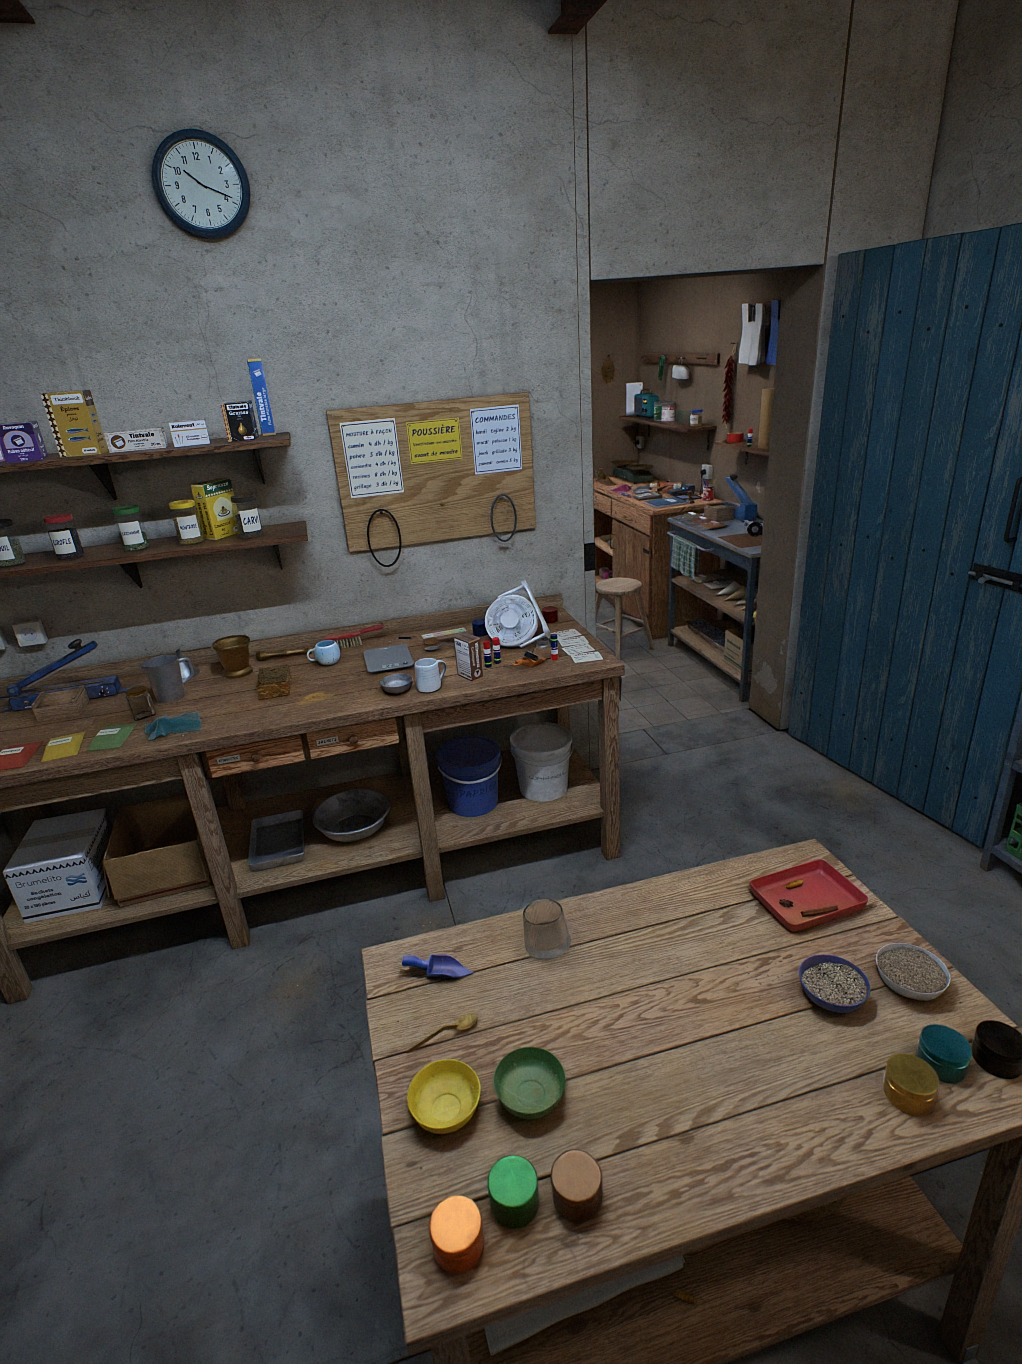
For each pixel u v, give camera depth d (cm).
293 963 259.1
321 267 250.1
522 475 293.2
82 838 259.8
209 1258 177.3
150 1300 170.6
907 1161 111.2
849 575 316.3
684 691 429.2
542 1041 133.6
